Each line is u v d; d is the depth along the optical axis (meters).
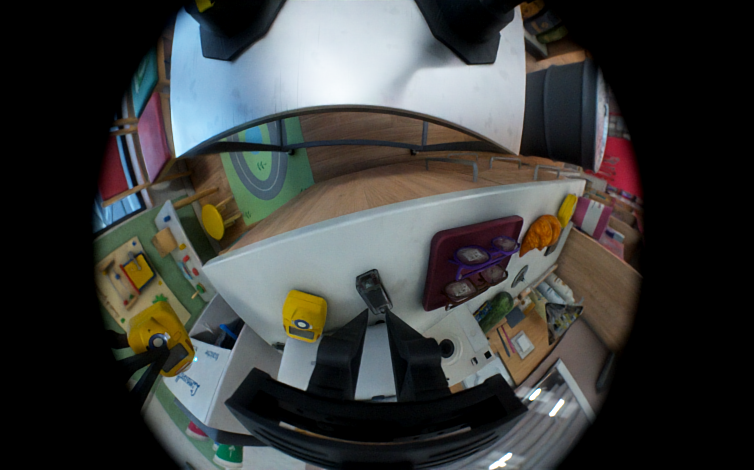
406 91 0.164
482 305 0.264
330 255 0.148
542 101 0.265
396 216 0.135
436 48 0.123
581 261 0.181
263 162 0.787
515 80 0.127
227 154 0.686
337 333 0.086
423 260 0.166
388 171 0.520
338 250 0.146
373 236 0.143
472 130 0.194
